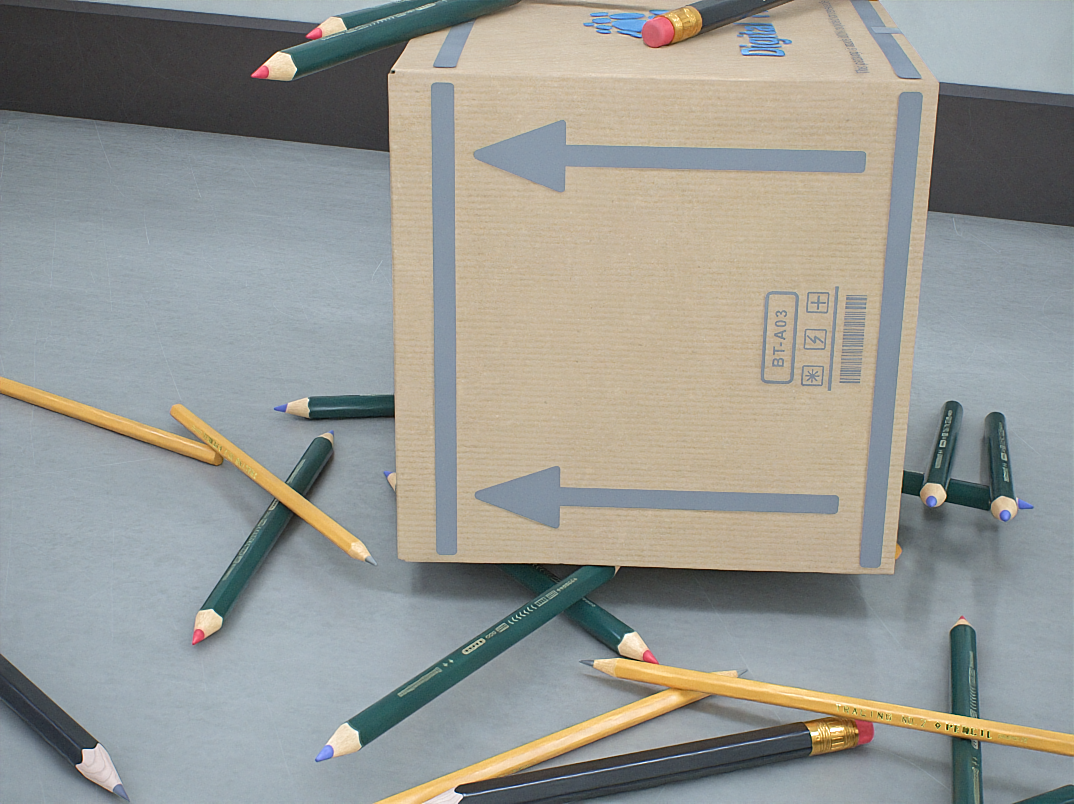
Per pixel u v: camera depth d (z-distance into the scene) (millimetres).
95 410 800
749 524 657
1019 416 842
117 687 619
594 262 623
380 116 1170
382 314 929
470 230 621
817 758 596
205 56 1184
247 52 1175
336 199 1090
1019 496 769
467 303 630
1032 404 855
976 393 864
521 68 605
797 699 598
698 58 623
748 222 615
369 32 624
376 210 1074
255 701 614
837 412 639
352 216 1063
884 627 671
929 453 804
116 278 962
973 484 736
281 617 663
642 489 653
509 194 615
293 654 641
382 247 1018
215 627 647
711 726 610
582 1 723
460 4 668
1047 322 949
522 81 601
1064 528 745
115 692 617
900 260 618
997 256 1038
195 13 1177
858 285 622
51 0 1198
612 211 616
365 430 806
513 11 702
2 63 1222
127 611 663
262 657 639
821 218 614
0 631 648
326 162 1155
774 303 625
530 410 644
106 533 715
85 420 803
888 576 705
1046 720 620
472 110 605
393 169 613
